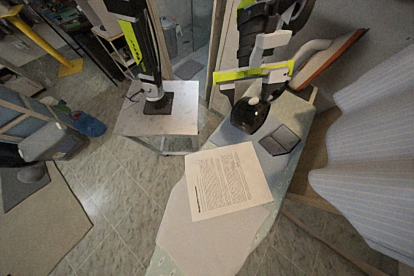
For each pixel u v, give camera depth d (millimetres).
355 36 309
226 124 416
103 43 1230
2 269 790
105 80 1693
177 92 545
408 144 134
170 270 249
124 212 992
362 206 129
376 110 183
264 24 177
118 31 992
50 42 1812
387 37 326
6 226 906
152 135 475
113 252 870
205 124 1396
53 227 919
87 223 940
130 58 1314
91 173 1125
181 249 266
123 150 1237
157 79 360
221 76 244
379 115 173
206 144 384
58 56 1596
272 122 424
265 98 258
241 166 353
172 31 1556
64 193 1032
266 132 406
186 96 535
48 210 971
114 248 881
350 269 843
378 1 295
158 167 1170
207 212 299
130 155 1215
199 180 334
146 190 1076
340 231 439
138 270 829
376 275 654
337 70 455
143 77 332
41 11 1090
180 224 288
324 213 408
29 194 1011
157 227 953
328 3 351
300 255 883
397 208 102
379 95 212
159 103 451
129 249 882
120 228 941
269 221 293
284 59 551
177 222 289
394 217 108
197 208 302
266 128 413
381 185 113
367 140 175
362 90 233
